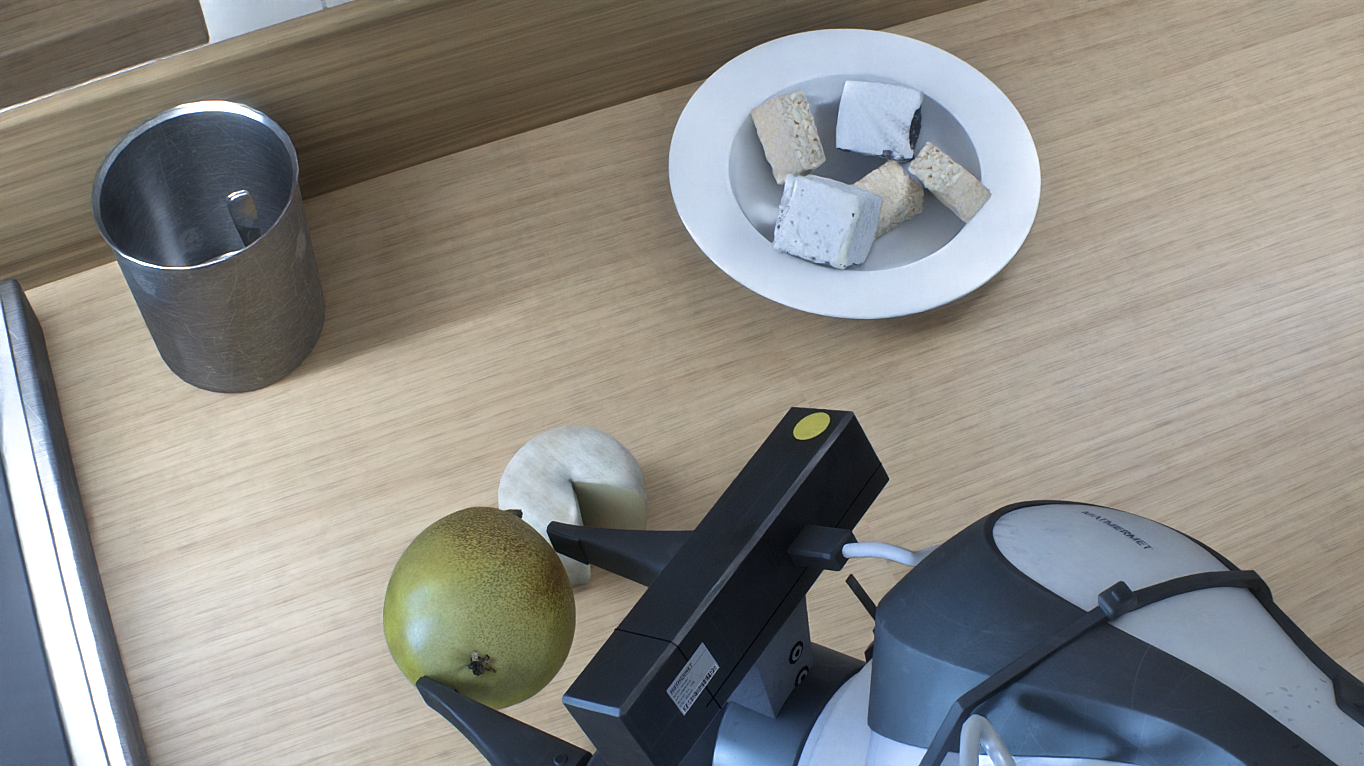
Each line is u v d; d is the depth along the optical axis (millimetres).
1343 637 1056
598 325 1163
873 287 1138
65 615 973
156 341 1117
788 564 563
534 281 1180
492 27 1148
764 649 558
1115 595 409
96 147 1097
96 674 961
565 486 1038
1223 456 1118
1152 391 1142
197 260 1178
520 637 659
